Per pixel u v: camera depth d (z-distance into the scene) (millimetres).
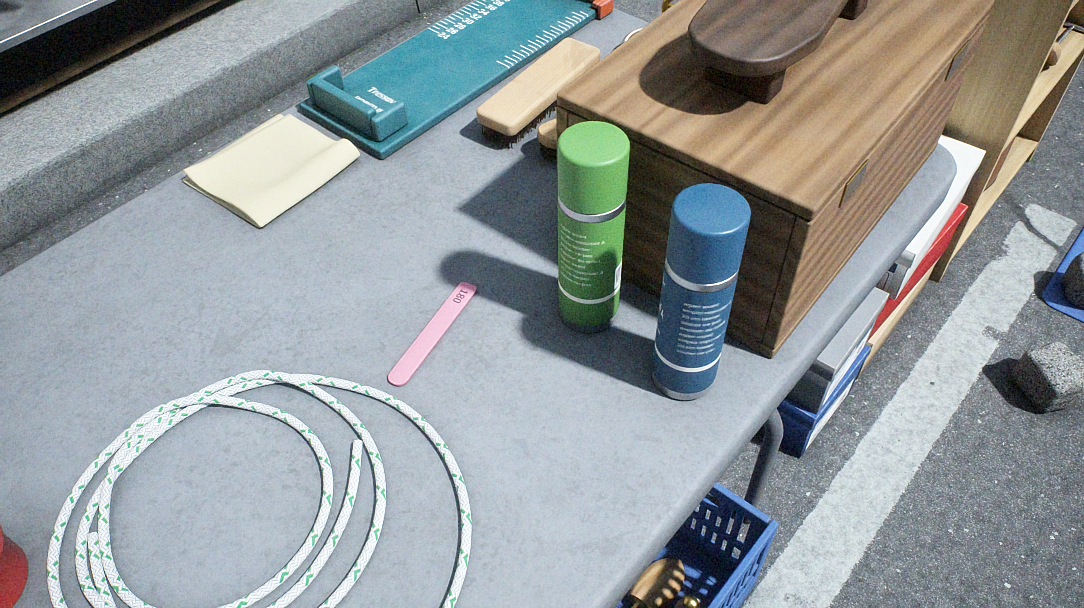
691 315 593
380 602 568
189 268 773
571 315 704
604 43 1006
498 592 571
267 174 849
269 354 707
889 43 704
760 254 631
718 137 626
